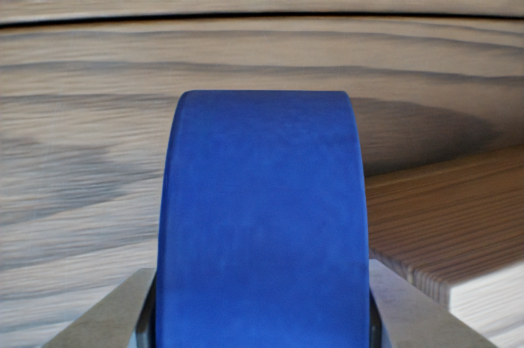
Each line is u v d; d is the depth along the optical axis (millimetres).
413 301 137
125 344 123
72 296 302
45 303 297
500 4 377
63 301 300
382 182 340
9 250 287
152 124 305
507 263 215
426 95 364
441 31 362
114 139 299
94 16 289
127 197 306
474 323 211
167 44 302
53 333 300
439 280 209
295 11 328
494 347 115
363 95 348
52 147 288
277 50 325
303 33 329
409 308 134
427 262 226
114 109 297
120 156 301
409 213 283
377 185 336
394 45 351
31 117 283
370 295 143
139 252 312
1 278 287
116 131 299
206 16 338
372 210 293
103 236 304
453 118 374
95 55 290
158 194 311
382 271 153
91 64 290
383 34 347
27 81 279
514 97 391
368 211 292
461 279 207
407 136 363
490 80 381
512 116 392
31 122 283
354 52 342
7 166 281
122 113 299
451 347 117
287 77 329
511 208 273
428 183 328
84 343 123
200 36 308
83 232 300
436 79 365
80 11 284
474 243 237
